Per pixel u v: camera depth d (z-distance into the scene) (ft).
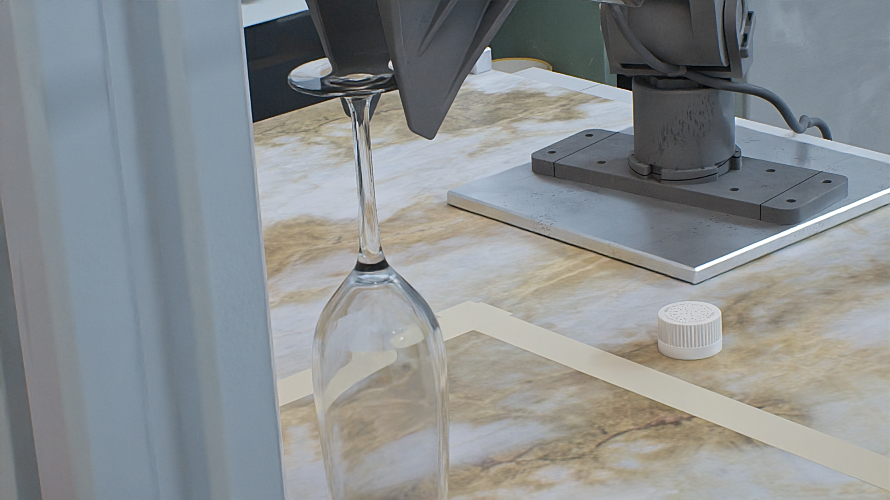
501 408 3.731
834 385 3.736
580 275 4.268
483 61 5.569
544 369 3.869
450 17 3.038
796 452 3.511
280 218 4.671
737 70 4.442
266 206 4.747
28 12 0.531
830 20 7.121
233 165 0.580
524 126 5.154
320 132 5.206
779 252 4.317
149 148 0.580
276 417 0.609
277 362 3.968
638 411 3.688
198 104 0.568
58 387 0.566
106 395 0.570
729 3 4.352
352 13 3.189
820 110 7.190
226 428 0.599
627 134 4.839
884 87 7.388
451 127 5.181
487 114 5.257
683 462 3.504
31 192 0.548
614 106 5.255
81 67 0.543
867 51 7.284
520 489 3.452
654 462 3.510
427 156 4.994
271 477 0.613
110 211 0.558
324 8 3.165
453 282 4.274
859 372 3.778
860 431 3.568
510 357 3.926
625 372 3.835
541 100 5.335
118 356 0.570
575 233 4.398
